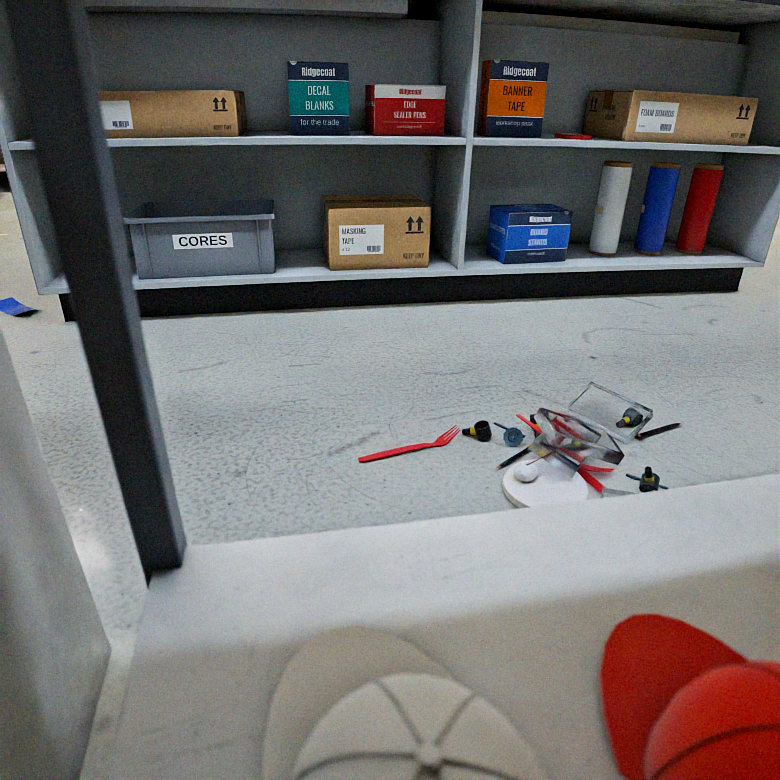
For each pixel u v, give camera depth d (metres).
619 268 1.776
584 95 1.801
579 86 1.785
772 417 1.162
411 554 0.580
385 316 1.646
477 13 1.362
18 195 1.353
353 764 0.298
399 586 0.541
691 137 1.642
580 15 1.845
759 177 1.839
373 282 1.695
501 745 0.312
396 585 0.542
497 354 1.421
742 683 0.351
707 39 1.822
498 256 1.769
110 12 1.457
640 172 1.962
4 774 0.388
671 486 0.947
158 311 1.609
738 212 1.944
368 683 0.379
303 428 1.092
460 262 1.665
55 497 0.529
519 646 0.482
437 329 1.563
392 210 1.590
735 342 1.528
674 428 1.116
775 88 1.736
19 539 0.452
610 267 1.769
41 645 0.471
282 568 0.559
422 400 1.200
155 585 0.534
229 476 0.951
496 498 0.913
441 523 0.623
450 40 1.565
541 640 0.488
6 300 1.684
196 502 0.888
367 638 0.469
